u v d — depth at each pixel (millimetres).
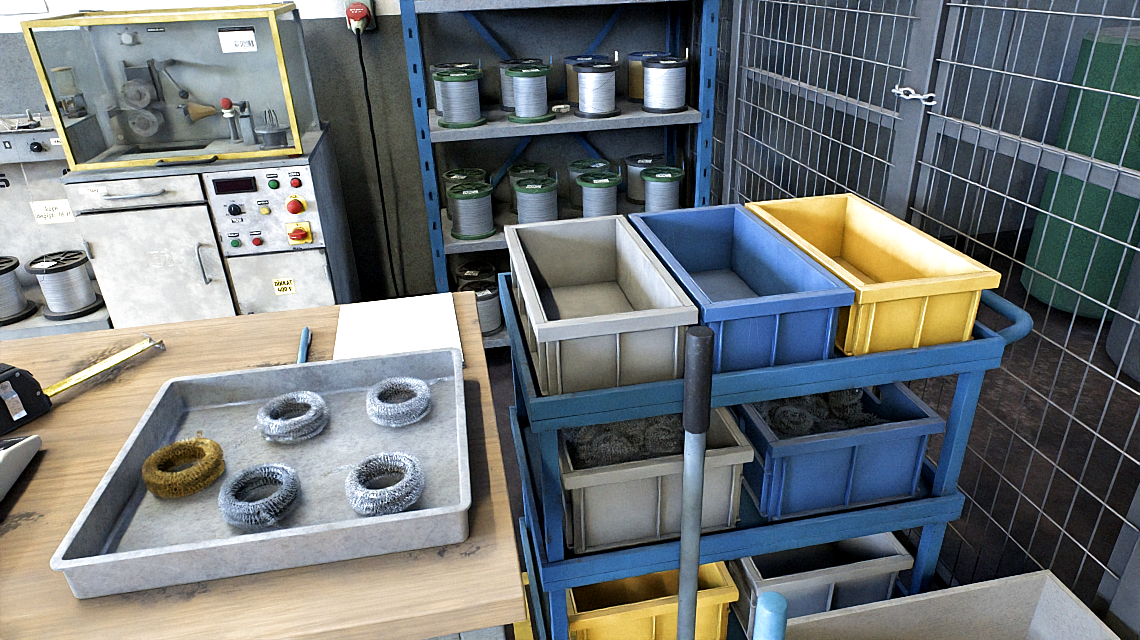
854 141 3070
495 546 669
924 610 1182
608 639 1267
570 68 2550
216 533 692
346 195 2761
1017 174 3295
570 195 2932
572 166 2712
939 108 1434
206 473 745
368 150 2706
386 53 2575
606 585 1492
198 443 780
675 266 1122
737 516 1214
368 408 842
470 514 709
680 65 2379
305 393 859
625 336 997
